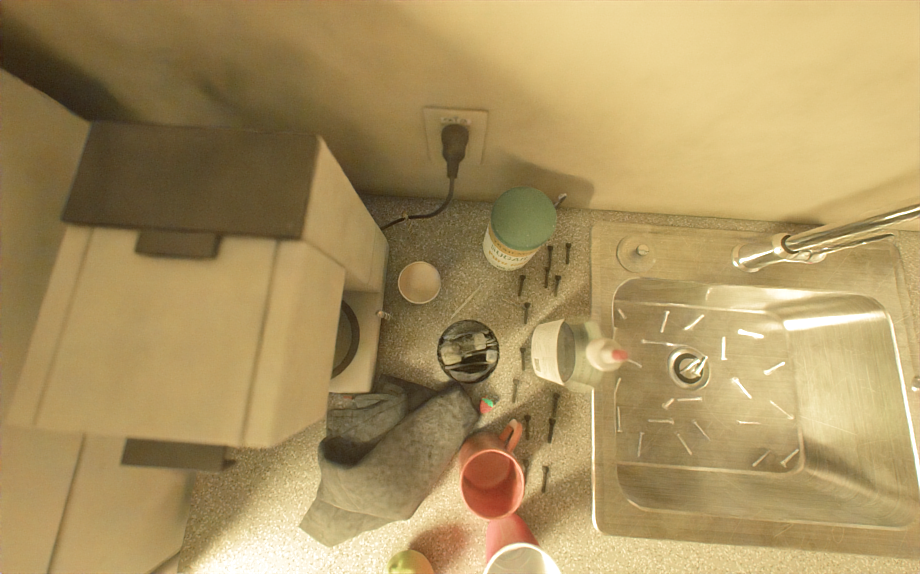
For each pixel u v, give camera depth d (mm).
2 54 356
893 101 333
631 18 270
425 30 293
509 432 521
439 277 561
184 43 325
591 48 299
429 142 448
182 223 268
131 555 453
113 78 379
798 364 724
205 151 280
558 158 472
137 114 442
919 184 472
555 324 453
